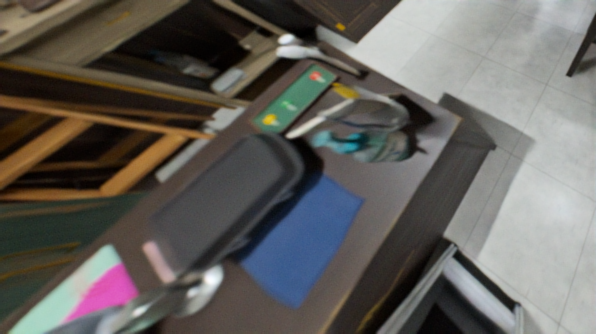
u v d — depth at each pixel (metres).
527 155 1.114
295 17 1.541
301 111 0.448
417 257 0.661
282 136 0.434
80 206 0.660
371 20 1.594
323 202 0.371
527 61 1.390
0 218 0.554
